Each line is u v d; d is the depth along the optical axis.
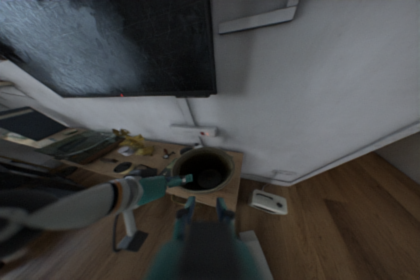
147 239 0.743
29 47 0.353
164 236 0.749
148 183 0.161
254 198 0.716
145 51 0.274
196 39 0.229
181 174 0.408
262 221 0.776
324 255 0.618
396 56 0.217
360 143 0.411
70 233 0.809
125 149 0.704
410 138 0.977
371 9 0.182
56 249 0.737
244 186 1.014
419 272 0.546
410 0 0.168
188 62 0.270
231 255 0.051
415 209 0.763
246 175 0.992
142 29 0.238
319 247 0.646
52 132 0.978
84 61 0.345
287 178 0.853
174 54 0.263
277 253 0.640
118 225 0.828
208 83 0.303
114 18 0.234
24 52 0.376
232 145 0.649
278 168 0.749
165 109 0.527
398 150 1.035
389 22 0.188
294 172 0.739
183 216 0.118
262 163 0.746
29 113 0.872
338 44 0.223
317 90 0.300
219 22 0.239
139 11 0.214
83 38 0.285
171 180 0.214
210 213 0.846
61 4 0.236
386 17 0.185
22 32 0.315
